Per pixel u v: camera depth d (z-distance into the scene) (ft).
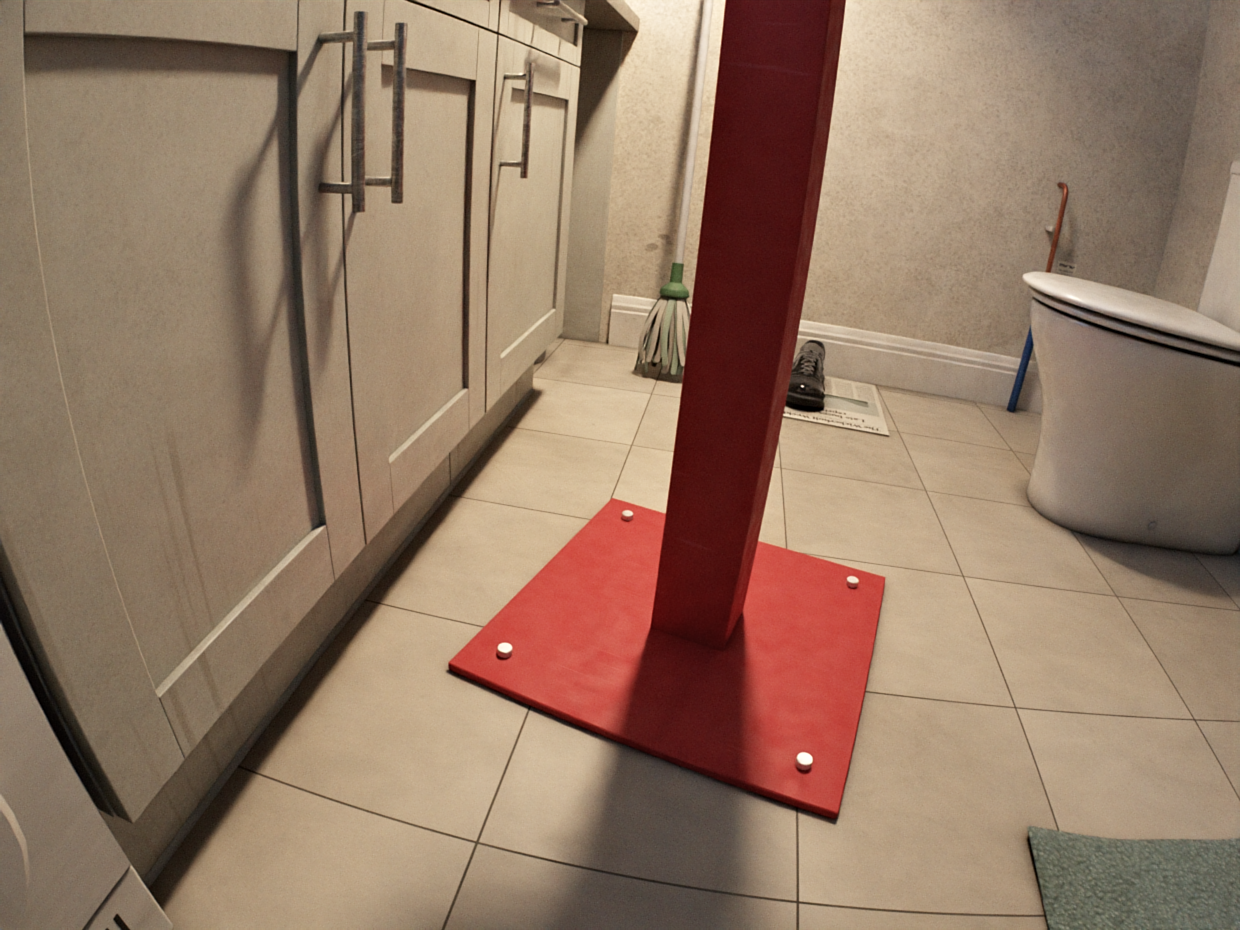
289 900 1.658
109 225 1.125
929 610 3.202
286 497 1.943
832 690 2.624
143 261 1.239
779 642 2.876
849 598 3.192
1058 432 3.945
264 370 1.747
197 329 1.452
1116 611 3.239
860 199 5.695
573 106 4.308
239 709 2.061
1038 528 4.026
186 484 1.492
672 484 2.599
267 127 1.541
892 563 3.565
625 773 2.250
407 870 1.820
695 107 5.237
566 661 2.678
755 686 2.626
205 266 1.438
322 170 1.790
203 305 1.458
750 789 2.199
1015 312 5.821
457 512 3.677
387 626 2.804
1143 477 3.688
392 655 2.652
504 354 3.821
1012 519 4.110
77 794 1.146
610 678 2.613
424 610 2.927
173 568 1.472
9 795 0.962
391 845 1.889
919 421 5.531
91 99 0.997
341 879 1.754
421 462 2.882
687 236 6.113
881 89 5.265
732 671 2.697
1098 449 3.733
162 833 1.661
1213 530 3.749
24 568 1.006
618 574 3.238
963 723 2.519
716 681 2.640
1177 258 5.051
